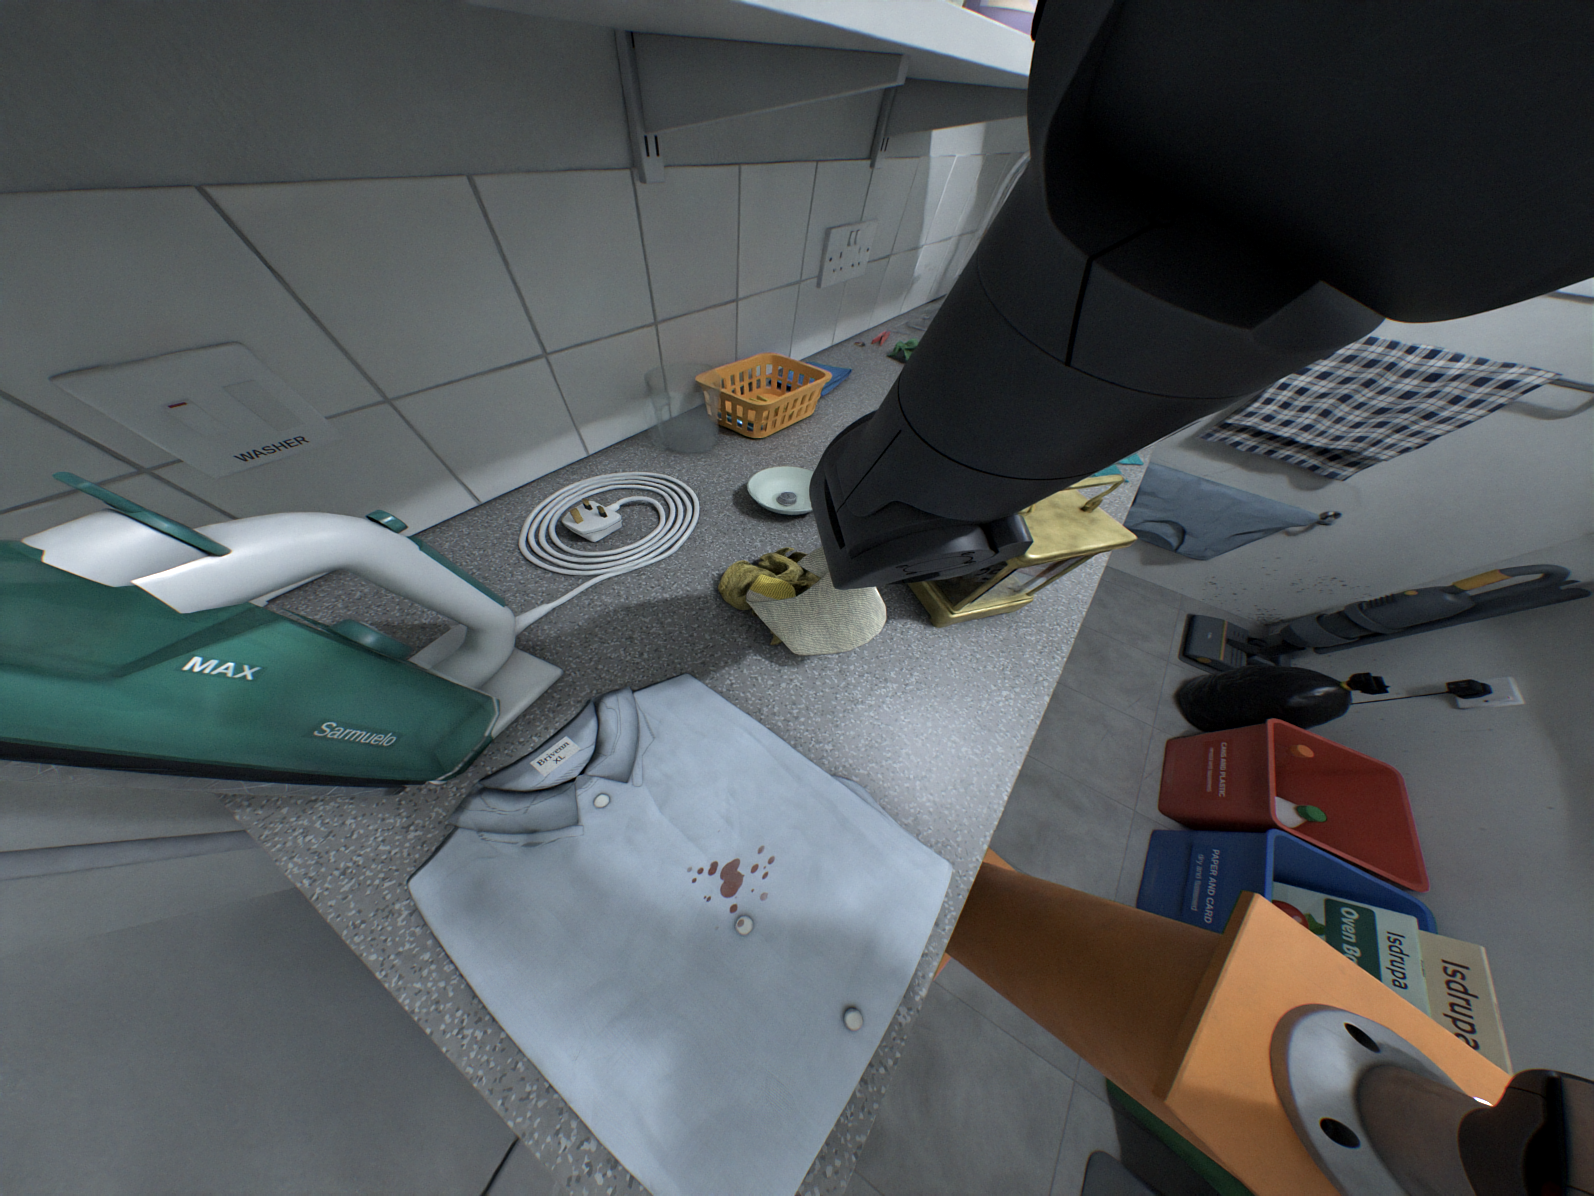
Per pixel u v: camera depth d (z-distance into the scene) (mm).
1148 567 1611
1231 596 1530
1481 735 883
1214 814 966
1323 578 1329
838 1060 212
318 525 181
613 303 434
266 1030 479
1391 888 784
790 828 278
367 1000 580
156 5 187
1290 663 1351
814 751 324
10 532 246
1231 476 1244
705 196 434
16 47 173
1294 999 263
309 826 270
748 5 147
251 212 237
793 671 367
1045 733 1217
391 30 236
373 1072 505
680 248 451
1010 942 429
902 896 254
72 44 180
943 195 785
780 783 296
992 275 72
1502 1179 180
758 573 405
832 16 171
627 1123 193
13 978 396
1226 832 913
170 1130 369
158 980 461
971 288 78
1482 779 837
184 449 270
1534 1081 194
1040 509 316
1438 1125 201
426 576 231
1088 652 1414
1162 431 83
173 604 147
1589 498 931
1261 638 1481
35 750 128
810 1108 200
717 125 402
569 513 439
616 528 458
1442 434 920
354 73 236
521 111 296
